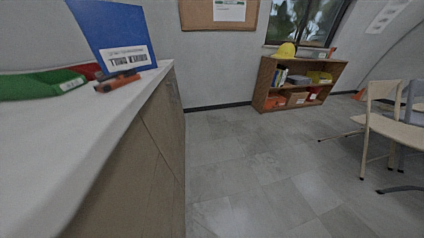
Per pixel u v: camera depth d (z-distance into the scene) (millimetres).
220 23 1119
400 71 1697
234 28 1166
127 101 225
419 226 565
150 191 283
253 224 627
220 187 833
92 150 122
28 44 365
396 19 1428
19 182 82
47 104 239
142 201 234
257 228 608
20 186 79
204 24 1099
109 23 355
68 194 87
